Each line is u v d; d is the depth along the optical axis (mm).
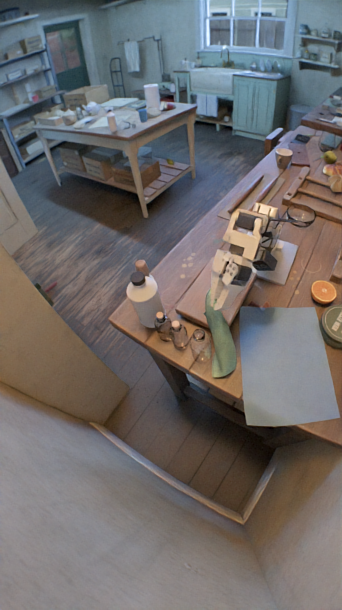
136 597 155
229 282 420
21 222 2015
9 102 2861
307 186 1077
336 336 582
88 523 271
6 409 454
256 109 3150
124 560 224
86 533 240
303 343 616
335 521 306
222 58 3300
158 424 1232
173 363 605
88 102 2254
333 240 856
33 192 2743
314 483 497
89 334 1567
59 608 87
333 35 2318
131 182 2301
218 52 3263
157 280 746
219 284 460
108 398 1179
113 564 202
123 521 350
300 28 2430
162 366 916
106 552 221
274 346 613
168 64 3753
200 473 1072
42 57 2877
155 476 905
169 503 635
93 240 2139
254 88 2945
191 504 763
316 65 2796
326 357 590
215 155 3135
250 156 3122
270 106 3027
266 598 251
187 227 2228
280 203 989
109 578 168
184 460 1114
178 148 3296
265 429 1070
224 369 542
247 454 1135
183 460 1114
